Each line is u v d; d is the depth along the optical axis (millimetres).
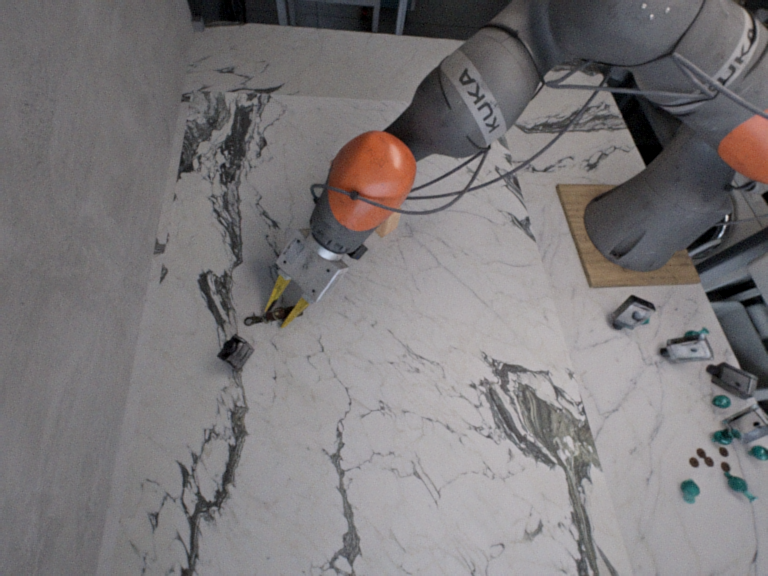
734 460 762
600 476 712
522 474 694
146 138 759
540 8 497
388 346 759
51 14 504
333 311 773
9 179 428
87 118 573
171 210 818
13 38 441
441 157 992
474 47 488
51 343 484
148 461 621
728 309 1869
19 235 439
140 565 565
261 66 1039
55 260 496
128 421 641
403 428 698
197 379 683
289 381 704
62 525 492
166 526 588
